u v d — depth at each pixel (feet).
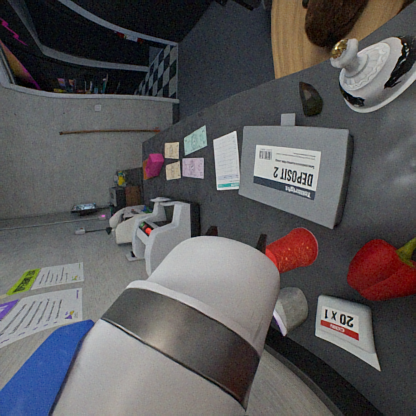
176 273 0.321
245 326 0.236
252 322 0.256
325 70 0.918
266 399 0.945
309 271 1.202
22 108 5.758
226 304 0.266
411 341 0.755
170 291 0.239
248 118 1.533
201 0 5.865
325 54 1.336
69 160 6.962
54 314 1.608
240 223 1.773
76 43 10.141
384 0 1.098
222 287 0.288
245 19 4.748
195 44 7.211
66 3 6.335
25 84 12.116
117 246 3.720
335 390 0.931
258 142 1.328
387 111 0.727
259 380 1.058
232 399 0.169
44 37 9.448
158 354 0.171
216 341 0.197
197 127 2.208
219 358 0.185
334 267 1.040
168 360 0.168
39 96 5.943
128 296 0.248
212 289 0.285
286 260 1.028
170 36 7.756
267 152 1.272
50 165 6.560
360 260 0.727
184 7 6.116
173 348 0.179
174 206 2.507
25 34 8.609
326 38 1.186
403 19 0.703
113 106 7.525
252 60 4.859
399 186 0.720
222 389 0.175
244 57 5.087
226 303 0.267
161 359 0.167
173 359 0.172
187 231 2.282
